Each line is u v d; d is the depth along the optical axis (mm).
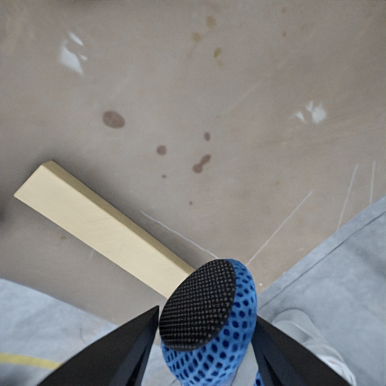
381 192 276
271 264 307
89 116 220
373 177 268
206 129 233
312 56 215
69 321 1402
